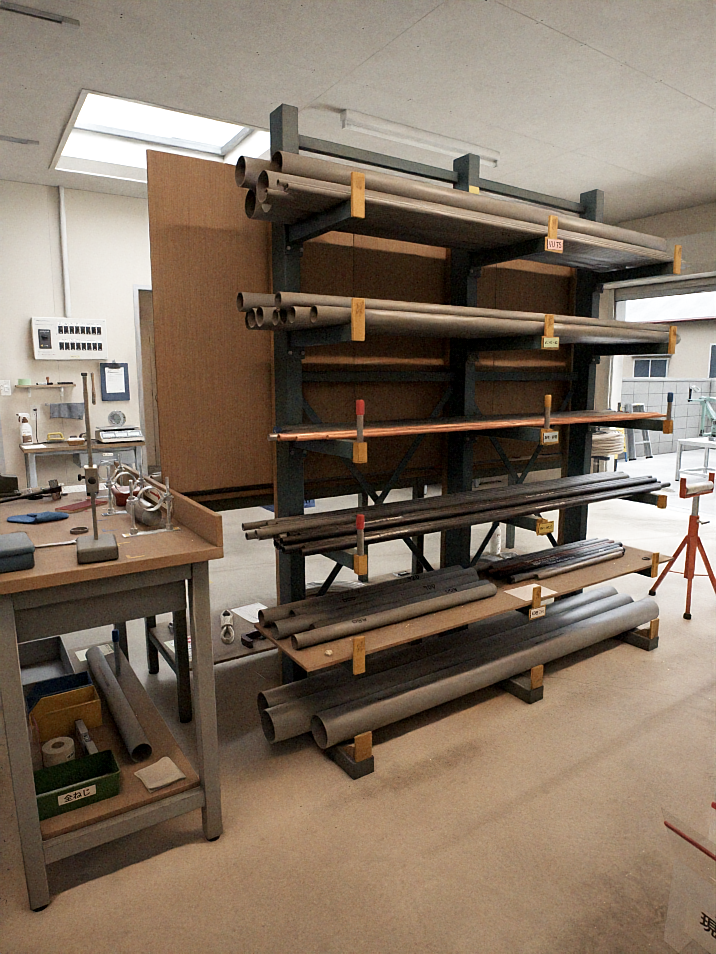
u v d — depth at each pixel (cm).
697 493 325.7
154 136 459.0
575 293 299.1
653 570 276.9
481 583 241.3
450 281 254.6
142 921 139.6
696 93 314.0
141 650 283.8
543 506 237.8
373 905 144.8
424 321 188.8
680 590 360.6
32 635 137.4
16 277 465.0
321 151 209.1
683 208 536.0
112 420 499.1
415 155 412.8
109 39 263.3
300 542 186.5
